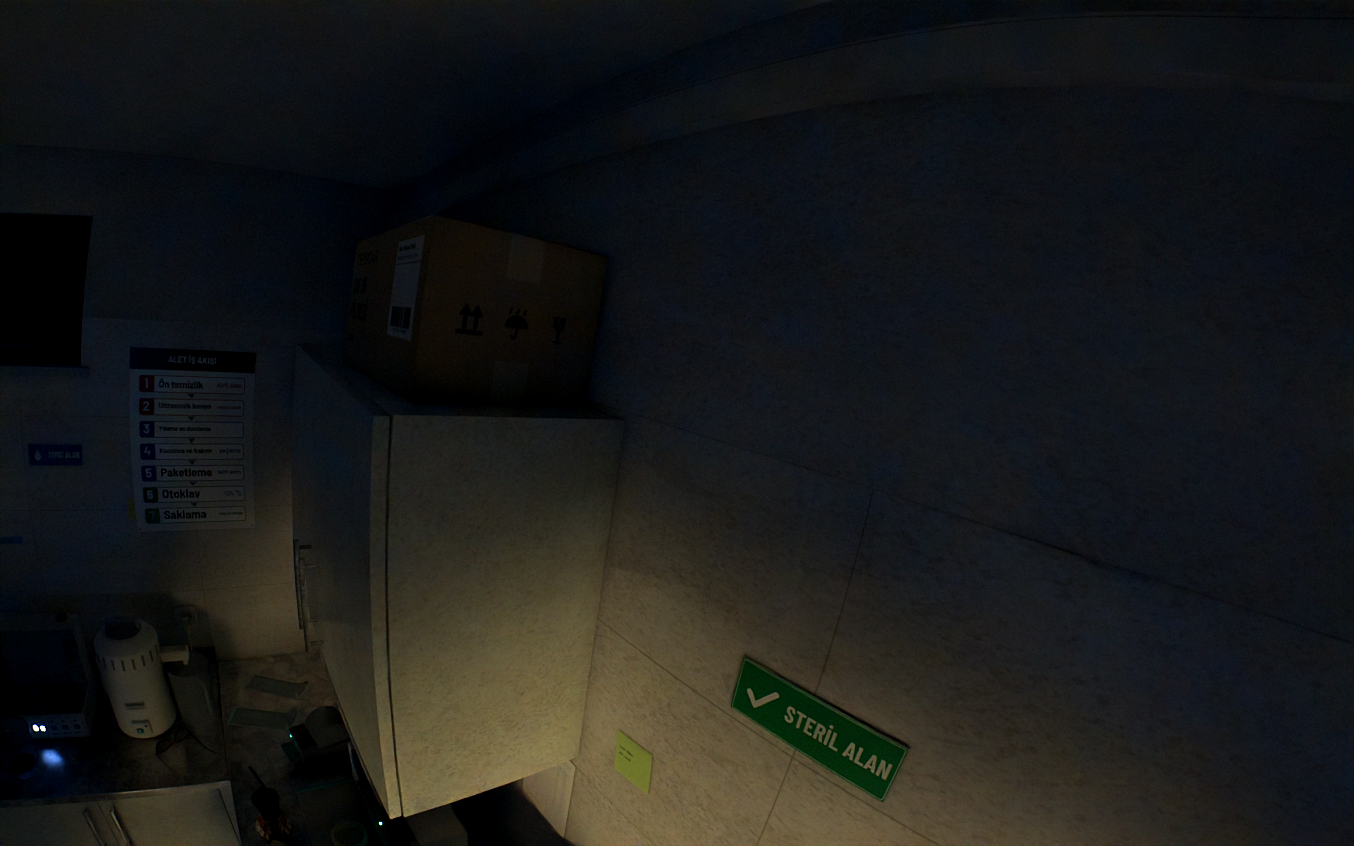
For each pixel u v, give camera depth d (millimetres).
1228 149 206
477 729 633
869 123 434
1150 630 261
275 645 1621
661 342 646
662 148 646
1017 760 322
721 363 575
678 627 618
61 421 1030
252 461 1486
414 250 575
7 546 918
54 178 864
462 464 552
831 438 475
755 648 533
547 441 618
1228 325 225
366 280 734
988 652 356
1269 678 183
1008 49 306
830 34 455
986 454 368
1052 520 327
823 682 469
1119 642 278
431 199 1251
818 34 465
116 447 1170
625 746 685
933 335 402
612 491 702
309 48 625
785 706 494
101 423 1125
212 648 1441
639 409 675
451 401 598
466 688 610
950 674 378
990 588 360
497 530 598
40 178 832
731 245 564
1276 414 199
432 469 530
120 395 1158
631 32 590
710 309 587
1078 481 313
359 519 531
